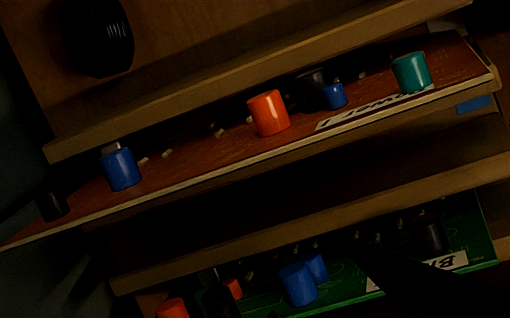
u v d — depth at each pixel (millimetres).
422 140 250
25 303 286
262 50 236
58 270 314
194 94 218
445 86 155
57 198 195
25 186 312
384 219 247
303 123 183
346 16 227
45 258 308
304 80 190
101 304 338
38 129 336
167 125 260
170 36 270
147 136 276
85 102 286
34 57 284
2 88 320
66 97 287
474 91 201
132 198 178
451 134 242
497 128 228
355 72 238
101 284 343
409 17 198
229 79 214
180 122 259
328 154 263
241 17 263
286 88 259
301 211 230
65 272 319
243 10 262
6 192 298
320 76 190
